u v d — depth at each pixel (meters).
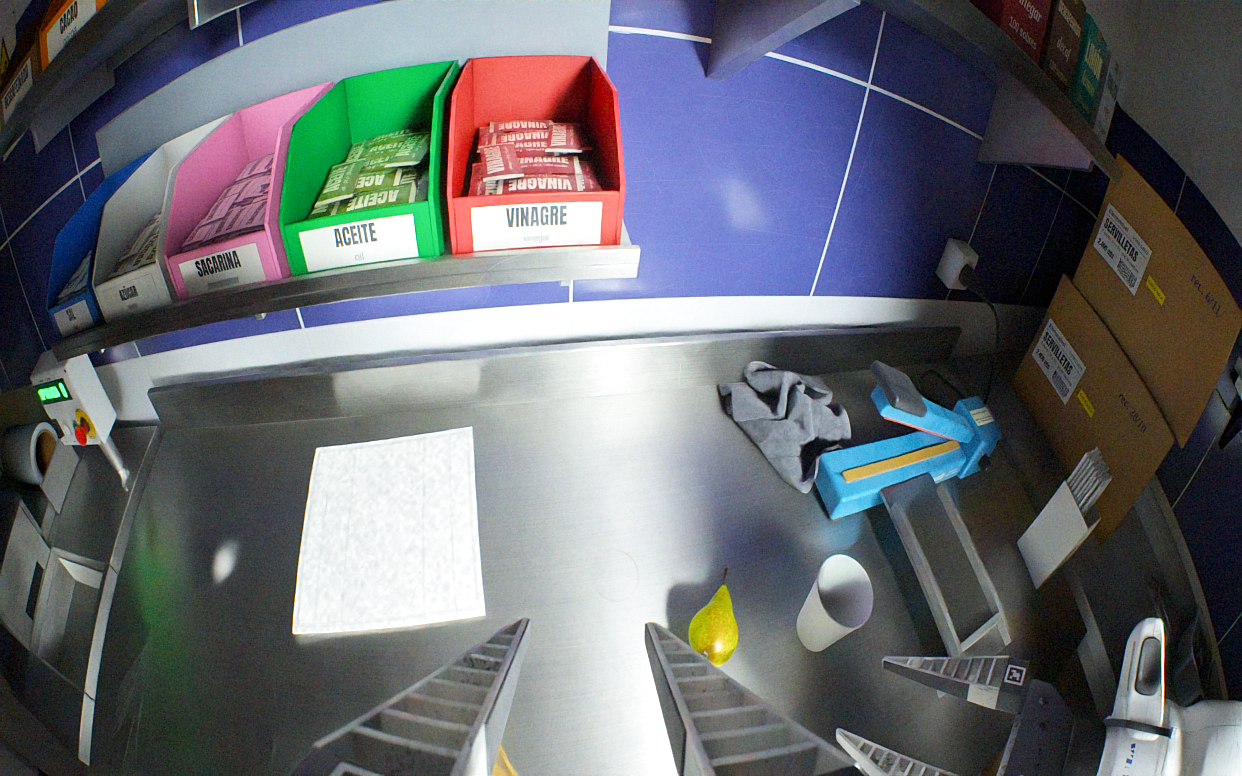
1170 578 0.432
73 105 0.176
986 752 0.364
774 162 0.605
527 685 0.437
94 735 0.186
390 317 0.622
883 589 0.533
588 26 0.443
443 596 0.482
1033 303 0.967
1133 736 0.080
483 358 0.624
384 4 0.371
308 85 0.391
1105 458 0.560
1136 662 0.103
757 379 0.724
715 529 0.583
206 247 0.277
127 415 0.549
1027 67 0.257
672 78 0.513
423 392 0.635
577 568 0.532
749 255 0.694
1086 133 0.304
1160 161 0.456
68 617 0.298
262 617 0.412
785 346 0.735
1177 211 0.423
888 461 0.610
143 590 0.361
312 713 0.364
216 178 0.337
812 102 0.556
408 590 0.478
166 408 0.513
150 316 0.274
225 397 0.543
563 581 0.519
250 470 0.536
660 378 0.718
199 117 0.348
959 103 0.572
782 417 0.682
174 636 0.347
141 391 0.537
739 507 0.607
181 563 0.412
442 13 0.397
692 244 0.663
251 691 0.352
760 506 0.611
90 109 0.244
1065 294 0.672
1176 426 0.352
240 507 0.495
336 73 0.396
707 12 0.468
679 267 0.682
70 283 0.233
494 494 0.583
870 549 0.573
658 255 0.663
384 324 0.626
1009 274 0.861
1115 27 0.418
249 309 0.314
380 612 0.454
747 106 0.549
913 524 0.542
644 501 0.601
